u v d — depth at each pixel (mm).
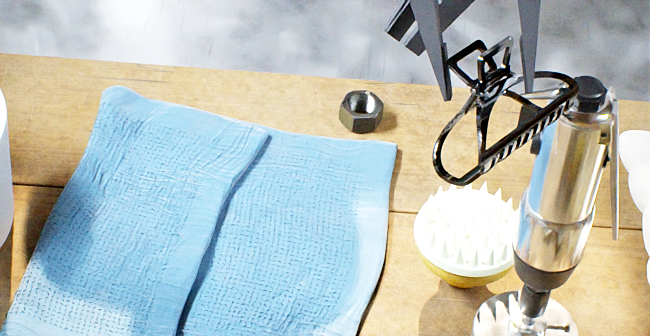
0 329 1247
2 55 1442
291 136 1394
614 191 1102
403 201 1361
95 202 1321
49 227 1295
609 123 1051
